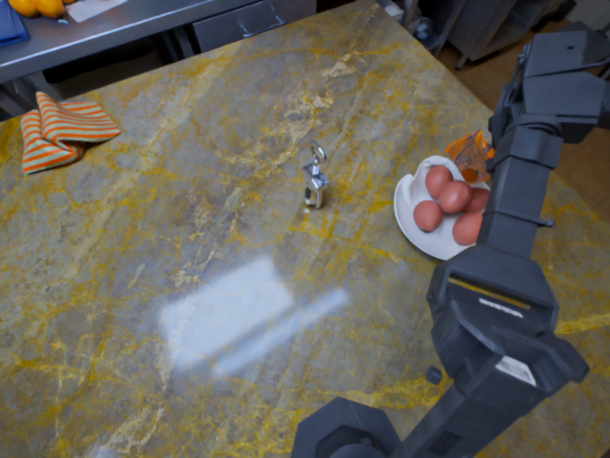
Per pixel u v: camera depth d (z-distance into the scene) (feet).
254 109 2.419
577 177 5.431
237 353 1.696
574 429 1.589
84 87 3.016
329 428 1.538
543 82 0.891
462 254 0.838
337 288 1.857
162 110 2.392
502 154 0.910
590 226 2.072
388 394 1.633
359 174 2.196
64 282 1.831
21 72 2.344
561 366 0.612
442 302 0.797
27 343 1.690
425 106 2.477
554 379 0.614
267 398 1.611
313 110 2.430
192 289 1.833
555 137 0.869
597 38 6.576
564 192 2.177
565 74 0.873
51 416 1.555
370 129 2.366
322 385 1.642
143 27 2.522
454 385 0.743
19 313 1.753
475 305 0.760
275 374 1.658
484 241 0.848
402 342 1.741
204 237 1.970
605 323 1.812
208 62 2.621
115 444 1.514
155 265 1.887
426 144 2.320
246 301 1.812
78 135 2.069
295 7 3.090
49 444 1.508
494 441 1.559
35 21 2.447
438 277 0.845
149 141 2.268
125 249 1.924
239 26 2.949
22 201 2.042
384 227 2.030
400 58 2.701
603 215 5.131
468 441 0.741
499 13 5.122
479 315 0.696
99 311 1.768
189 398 1.602
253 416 1.577
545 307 0.800
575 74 0.862
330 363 1.687
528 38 6.948
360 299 1.834
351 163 2.233
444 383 1.661
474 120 2.430
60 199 2.055
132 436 1.529
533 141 0.865
